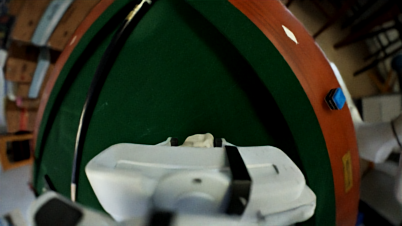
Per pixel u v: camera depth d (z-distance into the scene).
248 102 0.182
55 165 0.364
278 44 0.129
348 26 0.459
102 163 0.087
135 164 0.101
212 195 0.071
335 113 0.109
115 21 0.228
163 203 0.077
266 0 0.124
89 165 0.076
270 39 0.131
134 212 0.072
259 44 0.136
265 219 0.052
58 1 0.366
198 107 0.202
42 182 0.504
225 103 0.191
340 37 0.542
